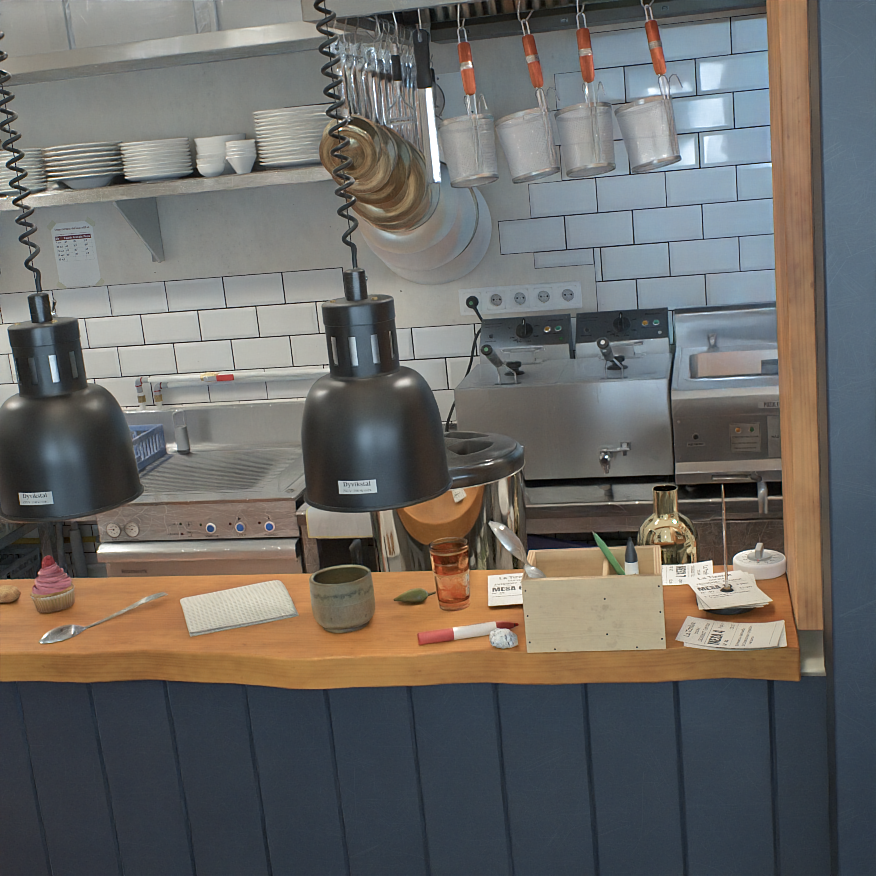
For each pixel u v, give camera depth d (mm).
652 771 1585
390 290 3919
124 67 3763
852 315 1298
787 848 1573
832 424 1330
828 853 1563
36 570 4338
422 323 3924
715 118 3585
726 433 3107
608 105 2643
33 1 3554
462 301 3871
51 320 1739
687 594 1681
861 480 1338
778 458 3095
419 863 1690
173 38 3458
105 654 1683
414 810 1672
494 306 3854
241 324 4043
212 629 1712
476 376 3493
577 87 3644
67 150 3733
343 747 1670
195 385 4104
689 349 3602
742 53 3532
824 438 1371
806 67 1369
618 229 3719
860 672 1391
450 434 2153
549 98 3675
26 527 4212
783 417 1630
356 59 2939
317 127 3562
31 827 1812
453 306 3890
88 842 1797
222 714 1697
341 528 3316
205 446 4084
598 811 1615
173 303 4074
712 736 1557
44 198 3763
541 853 1647
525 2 3490
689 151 3623
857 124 1252
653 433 3267
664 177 3658
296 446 3983
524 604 1528
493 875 1671
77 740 1757
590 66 2605
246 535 3455
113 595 1904
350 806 1691
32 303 1724
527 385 3319
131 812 1768
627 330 3615
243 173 3624
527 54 2633
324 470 1617
